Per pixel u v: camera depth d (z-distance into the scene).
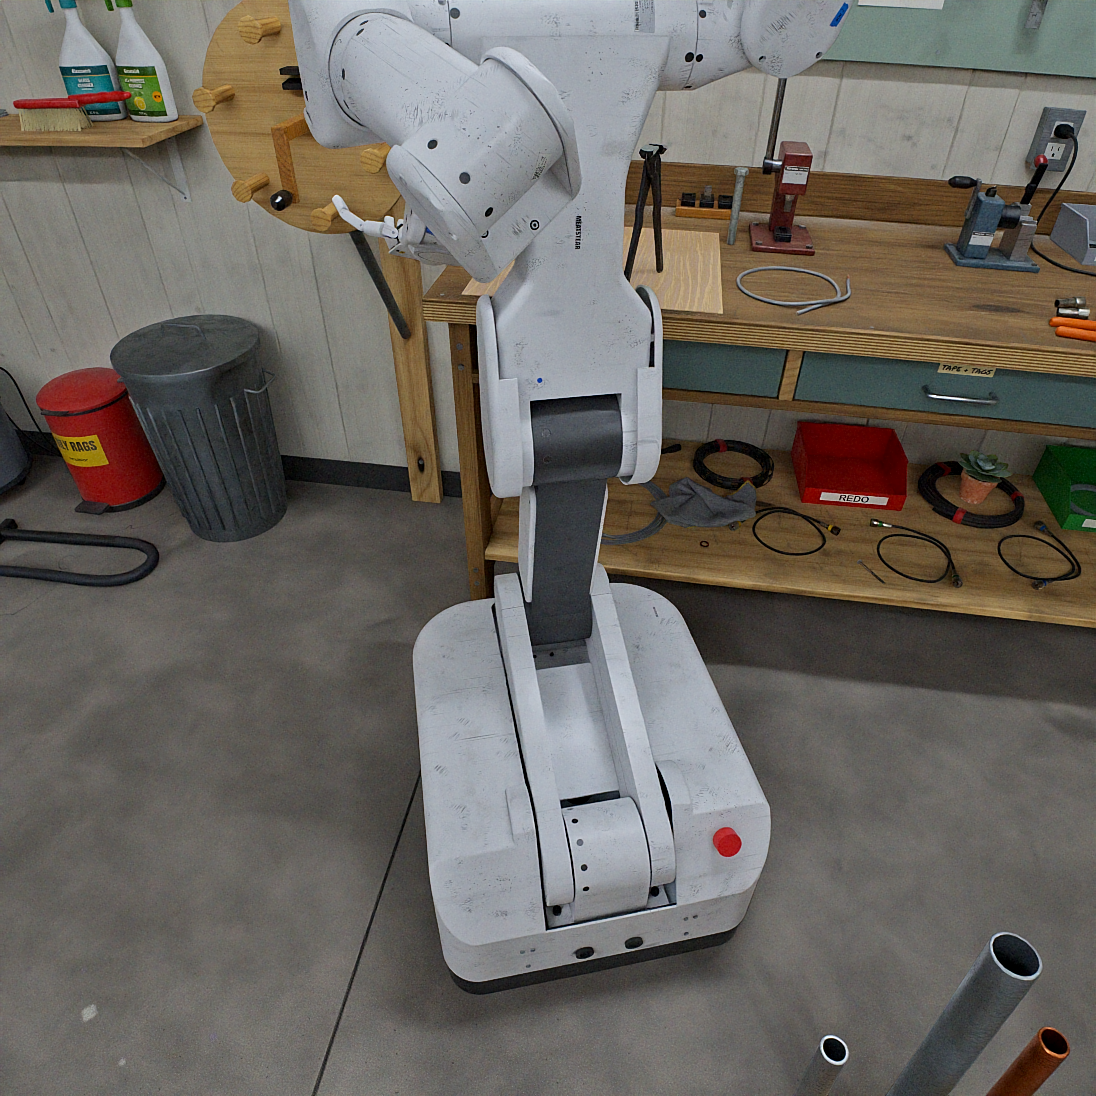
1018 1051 1.179
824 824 1.495
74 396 2.041
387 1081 1.147
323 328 2.032
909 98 1.484
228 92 1.277
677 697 1.264
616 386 0.931
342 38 0.576
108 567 2.064
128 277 2.022
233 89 1.290
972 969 0.346
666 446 1.999
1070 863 1.428
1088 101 1.433
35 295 2.104
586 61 0.733
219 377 1.839
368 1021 1.213
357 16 0.583
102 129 1.605
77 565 2.069
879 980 1.267
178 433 1.892
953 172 1.556
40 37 1.657
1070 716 1.703
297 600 1.973
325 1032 1.199
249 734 1.646
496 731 1.208
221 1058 1.165
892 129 1.524
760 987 1.259
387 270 1.852
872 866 1.427
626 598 1.448
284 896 1.371
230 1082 1.140
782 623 1.928
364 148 1.324
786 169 1.373
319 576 2.046
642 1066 1.168
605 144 0.778
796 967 1.284
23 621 1.900
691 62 0.757
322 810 1.508
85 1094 1.120
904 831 1.483
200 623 1.904
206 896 1.367
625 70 0.743
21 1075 1.135
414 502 2.309
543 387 0.913
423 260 0.964
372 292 1.943
